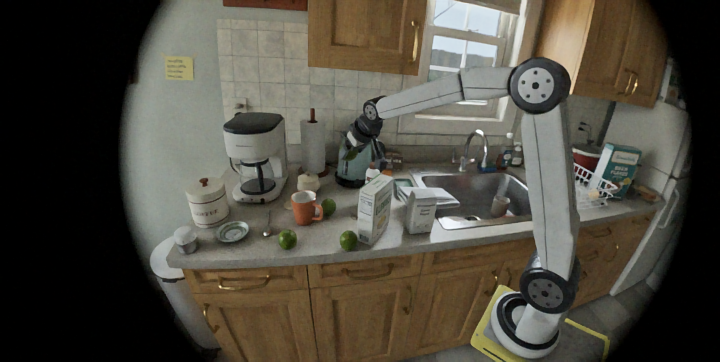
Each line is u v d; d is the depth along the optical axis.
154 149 1.016
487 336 0.433
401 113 0.497
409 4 0.802
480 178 1.367
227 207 0.782
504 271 1.054
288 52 1.031
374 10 0.784
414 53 0.829
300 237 0.767
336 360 1.014
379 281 0.869
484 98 0.376
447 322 1.102
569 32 1.119
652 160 1.385
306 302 0.821
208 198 0.704
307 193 0.847
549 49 1.245
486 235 0.883
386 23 0.809
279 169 1.005
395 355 1.110
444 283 0.972
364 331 0.970
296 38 1.019
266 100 1.081
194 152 1.080
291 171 1.144
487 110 1.497
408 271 0.887
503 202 1.339
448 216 1.238
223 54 0.961
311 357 0.960
